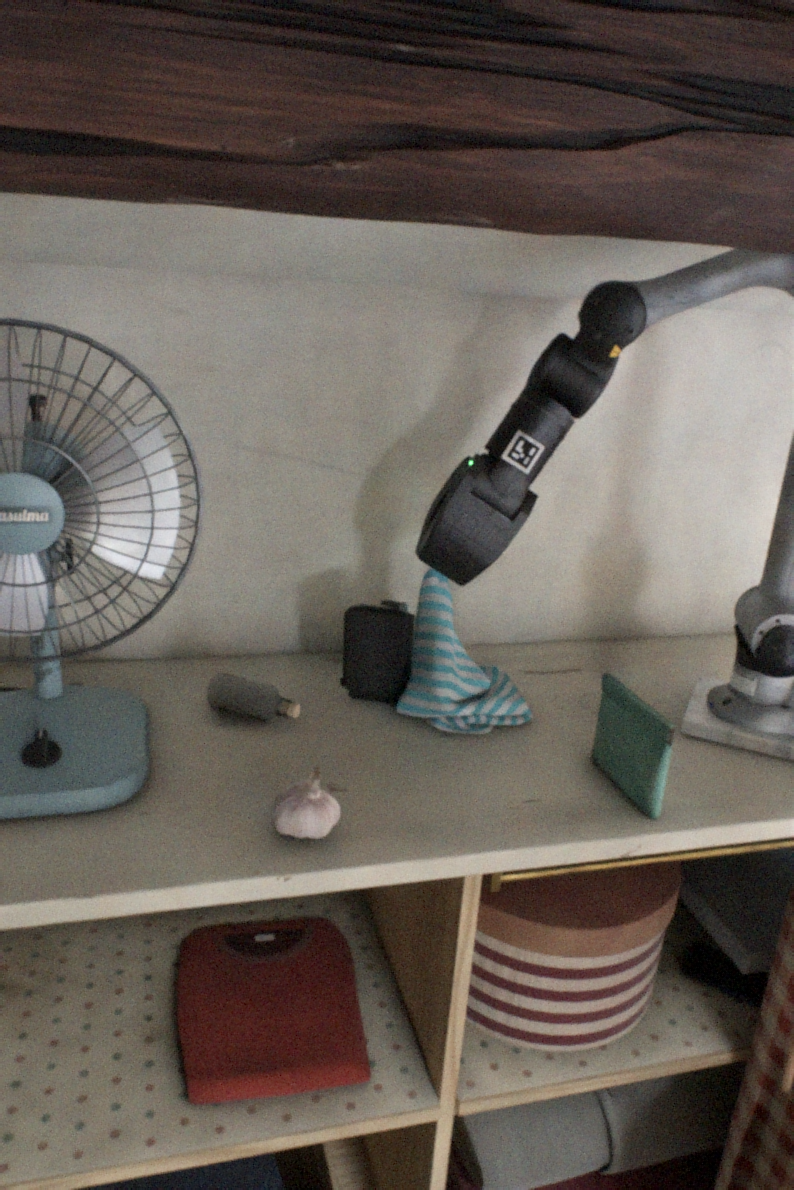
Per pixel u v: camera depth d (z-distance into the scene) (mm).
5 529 690
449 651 949
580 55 366
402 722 970
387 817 796
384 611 974
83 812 771
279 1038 983
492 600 1185
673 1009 1094
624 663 1169
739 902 1120
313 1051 967
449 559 940
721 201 420
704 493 1215
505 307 1054
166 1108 918
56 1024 1010
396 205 387
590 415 1130
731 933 1064
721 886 1148
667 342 1124
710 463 1201
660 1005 1099
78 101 329
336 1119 920
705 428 1180
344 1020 1014
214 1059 950
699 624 1289
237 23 332
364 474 1079
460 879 866
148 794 805
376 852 746
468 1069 990
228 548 1067
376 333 1025
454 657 973
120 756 805
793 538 926
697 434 1180
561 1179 1117
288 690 1026
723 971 1151
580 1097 1142
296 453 1049
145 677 1034
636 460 1170
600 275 1008
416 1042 1021
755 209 427
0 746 792
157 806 788
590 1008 1007
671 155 394
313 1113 925
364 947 1162
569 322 1081
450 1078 943
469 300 1040
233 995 1031
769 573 951
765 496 1242
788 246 456
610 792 861
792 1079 1000
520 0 353
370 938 1179
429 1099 950
